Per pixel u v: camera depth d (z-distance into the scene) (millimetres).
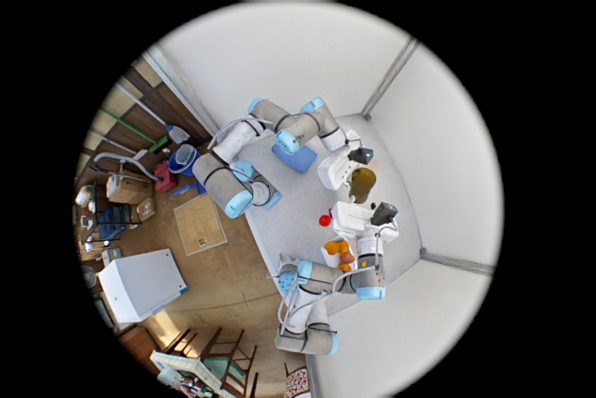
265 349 1260
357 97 571
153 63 116
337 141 309
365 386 182
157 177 1145
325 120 277
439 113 295
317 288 285
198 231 1381
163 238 1371
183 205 1403
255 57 255
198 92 293
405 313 393
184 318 1283
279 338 262
